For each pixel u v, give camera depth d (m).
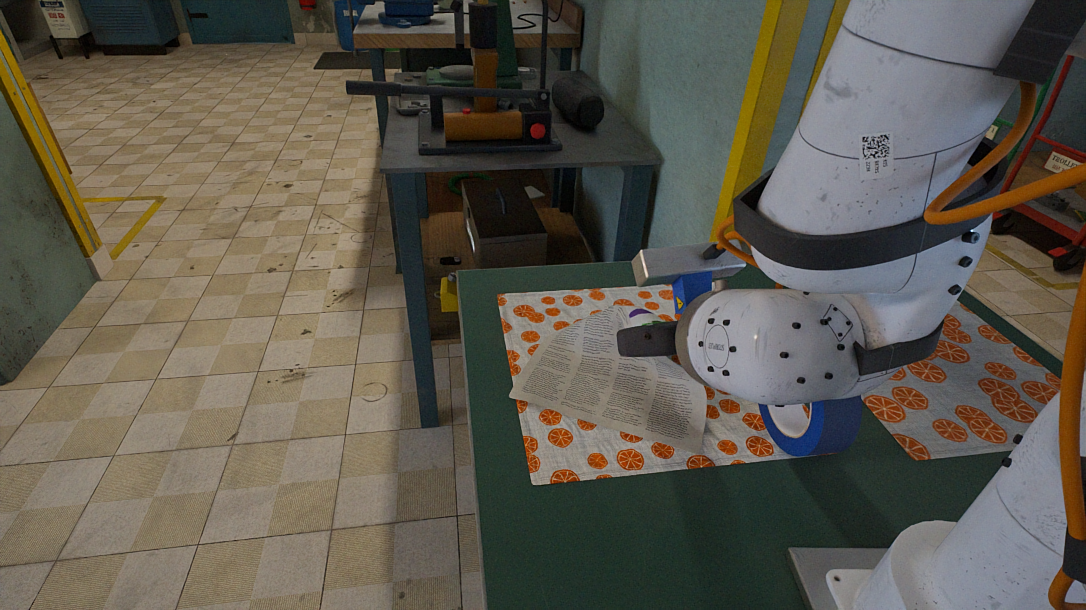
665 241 1.301
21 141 1.885
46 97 4.075
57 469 1.522
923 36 0.235
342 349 1.944
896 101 0.251
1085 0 0.207
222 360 1.884
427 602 1.262
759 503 0.551
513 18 2.064
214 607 1.242
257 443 1.608
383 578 1.303
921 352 0.351
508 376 0.686
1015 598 0.337
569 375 0.686
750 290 0.382
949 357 0.733
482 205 1.783
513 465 0.580
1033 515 0.318
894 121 0.255
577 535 0.518
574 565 0.495
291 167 3.185
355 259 2.416
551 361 0.706
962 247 0.298
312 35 5.611
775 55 0.852
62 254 2.047
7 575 1.289
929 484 0.574
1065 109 3.054
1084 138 3.179
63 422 1.653
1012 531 0.330
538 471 0.573
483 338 0.743
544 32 1.197
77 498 1.452
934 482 0.576
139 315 2.068
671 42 1.198
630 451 0.597
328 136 3.594
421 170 1.200
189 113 3.879
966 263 0.301
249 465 1.547
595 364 0.698
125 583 1.280
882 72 0.250
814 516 0.541
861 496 0.560
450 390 1.798
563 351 0.718
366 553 1.351
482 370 0.693
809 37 0.845
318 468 1.545
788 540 0.520
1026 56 0.225
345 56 5.272
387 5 1.890
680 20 1.148
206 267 2.336
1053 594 0.243
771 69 0.863
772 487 0.566
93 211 2.703
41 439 1.602
